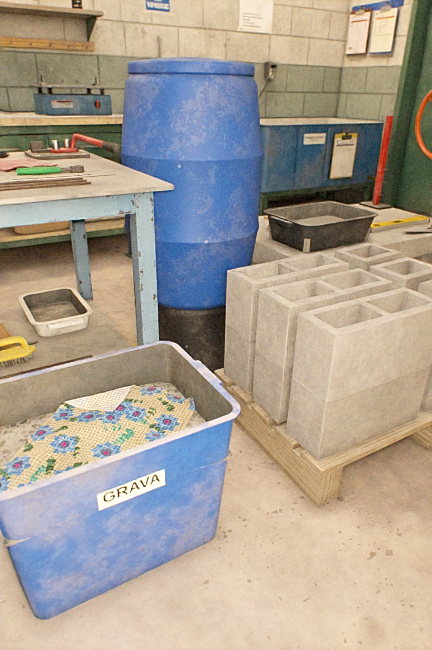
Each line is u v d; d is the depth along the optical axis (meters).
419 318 1.228
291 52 3.853
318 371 1.176
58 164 1.377
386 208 2.509
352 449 1.307
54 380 1.152
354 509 1.284
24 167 1.314
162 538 1.072
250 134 1.498
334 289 1.345
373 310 1.220
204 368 1.168
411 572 1.118
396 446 1.515
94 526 0.940
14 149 2.526
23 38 2.889
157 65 1.369
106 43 3.149
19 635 0.974
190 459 0.996
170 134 1.411
